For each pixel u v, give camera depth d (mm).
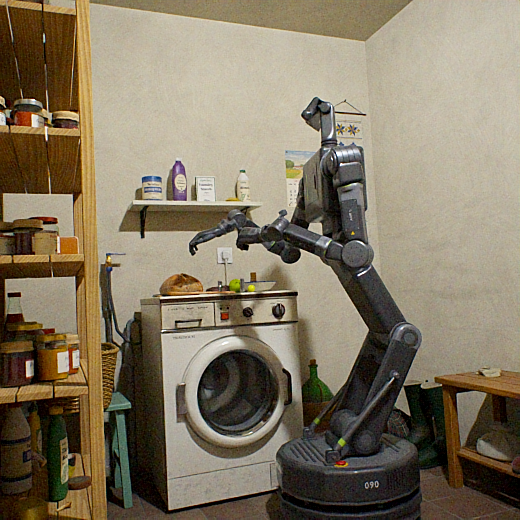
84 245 1308
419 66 2861
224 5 2847
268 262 2998
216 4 2833
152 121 2823
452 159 2644
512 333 2325
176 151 2857
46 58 1571
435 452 2487
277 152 3071
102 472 1282
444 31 2672
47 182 1799
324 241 1854
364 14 3019
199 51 2949
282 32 3145
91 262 1310
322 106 2060
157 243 2782
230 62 3010
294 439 2154
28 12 1320
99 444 1284
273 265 3007
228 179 2951
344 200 1812
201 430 2112
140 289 2732
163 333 2132
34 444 1755
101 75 2746
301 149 3129
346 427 1926
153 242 2775
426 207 2839
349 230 1804
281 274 3020
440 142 2723
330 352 3092
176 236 2821
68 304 2602
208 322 2196
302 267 3071
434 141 2765
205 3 2817
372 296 1957
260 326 2282
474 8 2480
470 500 2074
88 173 1325
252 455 2225
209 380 2578
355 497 1738
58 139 1340
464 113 2559
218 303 2218
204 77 2947
